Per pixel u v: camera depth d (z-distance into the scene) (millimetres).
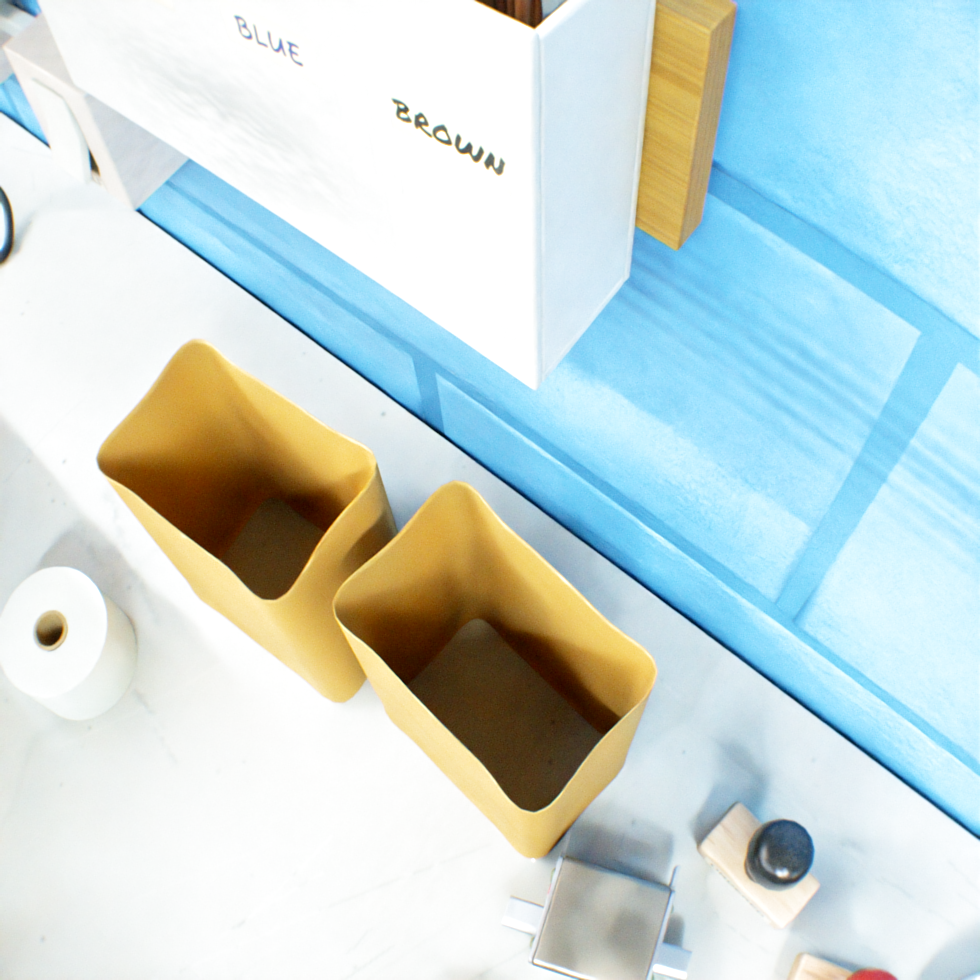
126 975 403
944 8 161
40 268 565
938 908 400
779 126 216
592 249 236
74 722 451
